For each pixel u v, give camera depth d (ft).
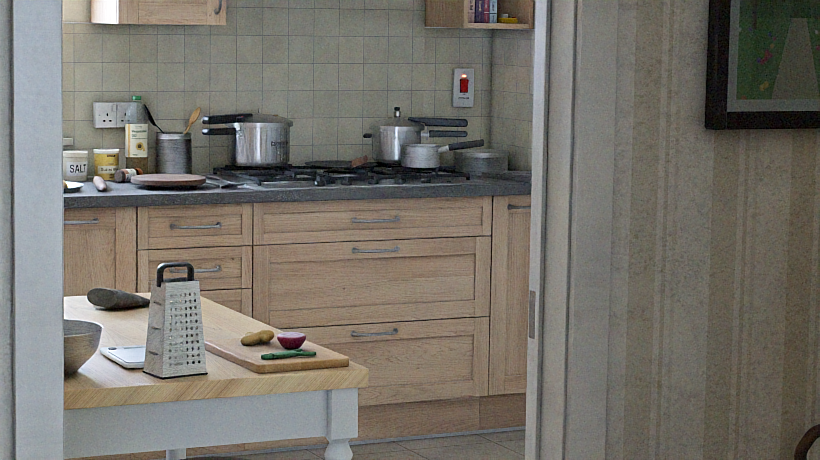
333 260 21.507
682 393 10.647
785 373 10.938
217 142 22.721
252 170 21.607
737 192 10.655
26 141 8.851
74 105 21.925
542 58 10.325
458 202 22.077
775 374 10.909
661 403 10.594
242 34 22.705
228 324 15.393
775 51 10.575
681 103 10.431
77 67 21.891
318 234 21.364
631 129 10.312
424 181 21.914
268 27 22.837
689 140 10.480
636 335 10.473
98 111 21.935
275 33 22.883
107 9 21.308
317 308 21.479
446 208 22.048
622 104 10.270
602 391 10.362
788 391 10.962
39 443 9.039
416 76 23.749
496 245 22.355
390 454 21.635
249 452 21.523
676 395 10.631
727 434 10.811
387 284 21.831
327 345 21.592
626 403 10.494
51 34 8.846
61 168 8.938
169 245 20.625
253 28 22.756
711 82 10.425
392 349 21.951
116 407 12.993
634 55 10.268
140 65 22.209
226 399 13.333
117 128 22.175
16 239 8.882
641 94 10.314
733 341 10.757
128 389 12.877
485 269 22.328
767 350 10.865
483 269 22.316
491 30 24.128
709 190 10.573
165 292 13.094
